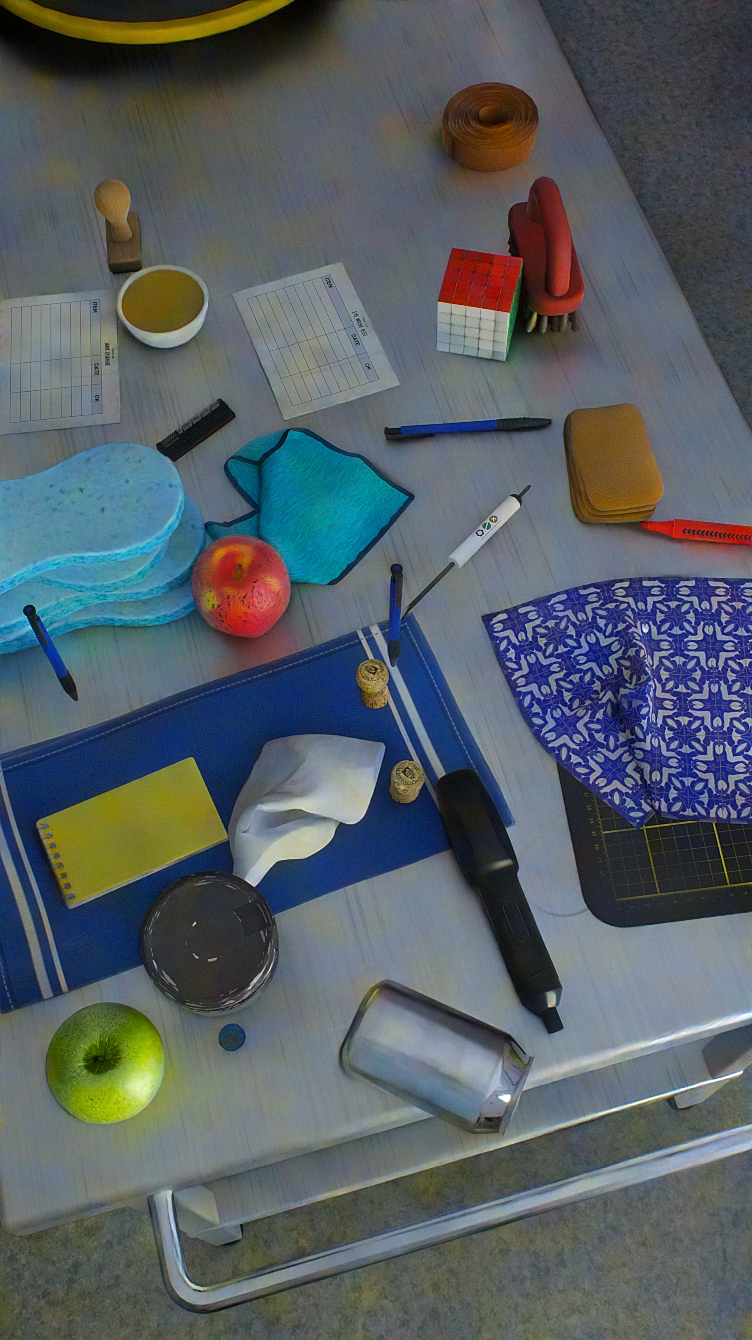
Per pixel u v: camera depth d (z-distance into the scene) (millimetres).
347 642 1024
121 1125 872
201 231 1222
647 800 961
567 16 2640
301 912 934
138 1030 844
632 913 925
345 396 1132
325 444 1109
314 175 1250
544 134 1268
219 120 1286
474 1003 903
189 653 1027
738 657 1011
